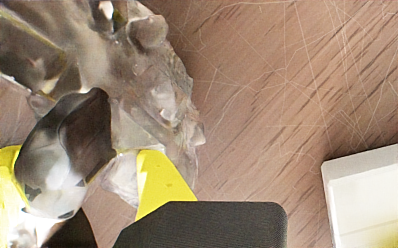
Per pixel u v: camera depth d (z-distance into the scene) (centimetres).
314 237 20.8
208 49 17.2
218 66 17.5
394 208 19.1
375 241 19.4
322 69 18.3
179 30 16.7
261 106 18.3
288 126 18.8
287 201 20.0
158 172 11.0
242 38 17.3
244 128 18.5
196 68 17.3
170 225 8.0
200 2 16.6
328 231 20.9
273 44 17.6
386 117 19.6
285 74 18.1
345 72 18.6
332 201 18.4
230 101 18.0
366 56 18.5
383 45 18.5
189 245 7.6
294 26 17.5
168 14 16.5
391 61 18.8
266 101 18.3
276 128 18.8
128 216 18.7
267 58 17.7
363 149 19.9
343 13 17.7
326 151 19.5
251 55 17.6
